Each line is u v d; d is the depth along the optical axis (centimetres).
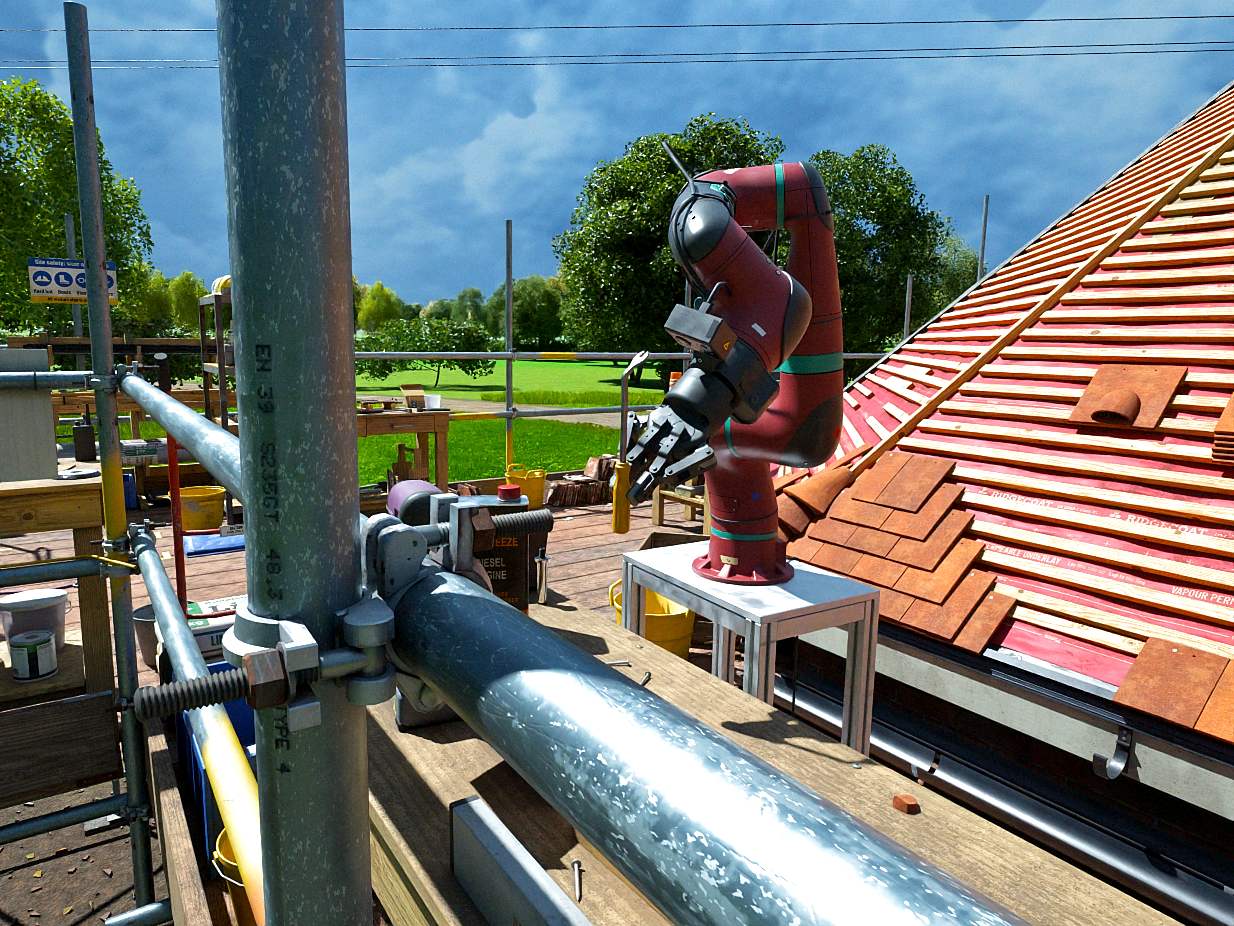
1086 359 272.4
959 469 267.9
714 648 191.2
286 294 31.0
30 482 217.0
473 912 57.7
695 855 19.0
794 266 129.3
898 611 236.9
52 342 534.2
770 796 19.4
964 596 229.7
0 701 215.7
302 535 32.5
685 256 92.9
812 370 131.3
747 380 91.7
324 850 34.8
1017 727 209.8
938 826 68.9
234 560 423.8
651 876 20.2
